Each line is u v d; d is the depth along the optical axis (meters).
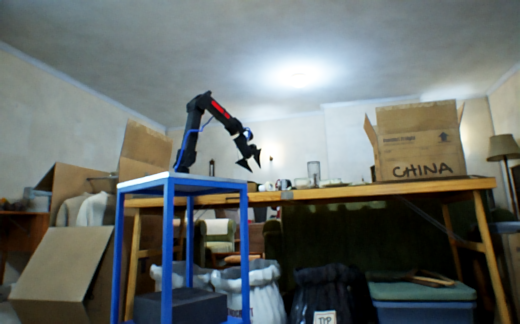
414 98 5.059
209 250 2.324
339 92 4.888
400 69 4.194
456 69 4.238
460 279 1.713
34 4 2.716
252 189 1.595
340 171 5.096
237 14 2.980
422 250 1.904
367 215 2.015
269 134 5.816
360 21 3.148
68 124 4.014
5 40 3.209
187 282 1.497
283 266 2.086
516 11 3.048
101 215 1.995
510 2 2.915
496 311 1.452
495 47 3.704
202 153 6.045
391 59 3.923
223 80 4.342
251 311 1.480
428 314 1.270
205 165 5.980
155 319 1.133
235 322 1.213
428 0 2.864
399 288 1.394
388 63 4.022
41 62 3.647
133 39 3.304
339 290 1.430
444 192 1.850
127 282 1.762
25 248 2.968
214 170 5.918
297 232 2.096
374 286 1.437
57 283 1.549
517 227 1.444
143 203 1.677
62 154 3.888
